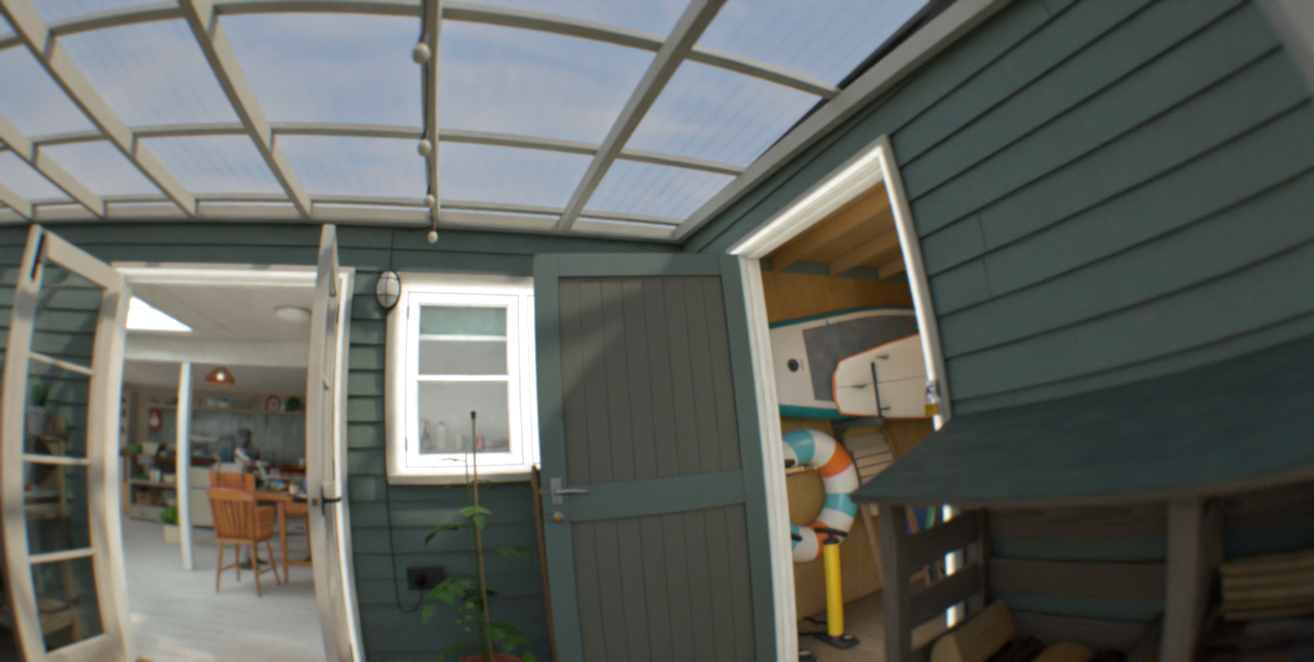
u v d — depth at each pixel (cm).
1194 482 35.8
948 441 99.7
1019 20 93.8
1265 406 35.1
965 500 70.2
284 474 512.0
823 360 275.6
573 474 180.7
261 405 565.6
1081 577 74.9
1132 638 59.0
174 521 358.2
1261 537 40.4
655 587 174.4
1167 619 36.7
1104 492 47.8
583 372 192.6
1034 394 96.6
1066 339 89.6
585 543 174.2
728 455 194.9
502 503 209.1
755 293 221.6
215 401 523.9
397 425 200.5
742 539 186.3
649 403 194.3
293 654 183.0
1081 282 86.2
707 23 111.7
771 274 302.4
